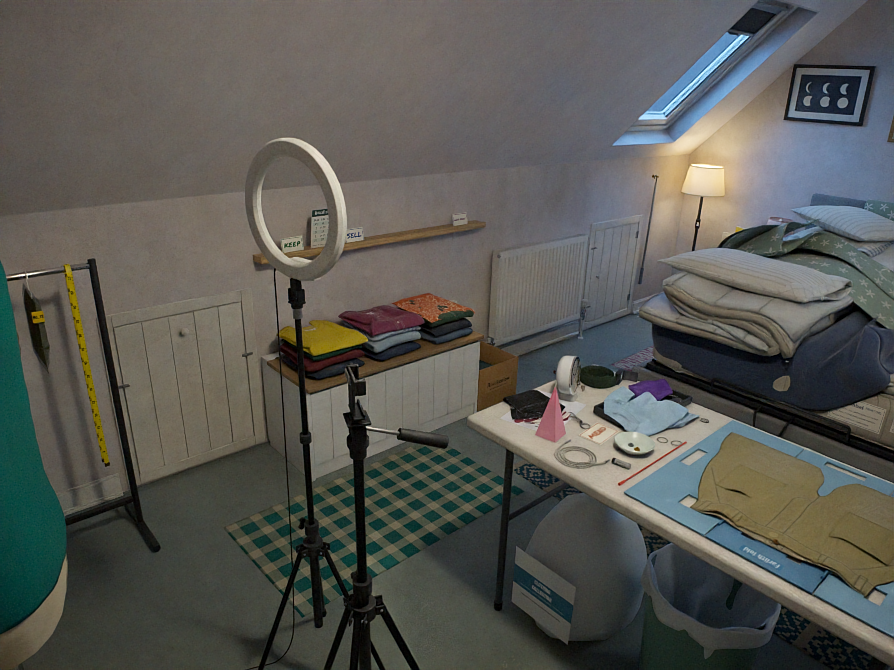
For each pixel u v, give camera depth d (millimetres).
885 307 2914
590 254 4404
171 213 2482
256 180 1385
